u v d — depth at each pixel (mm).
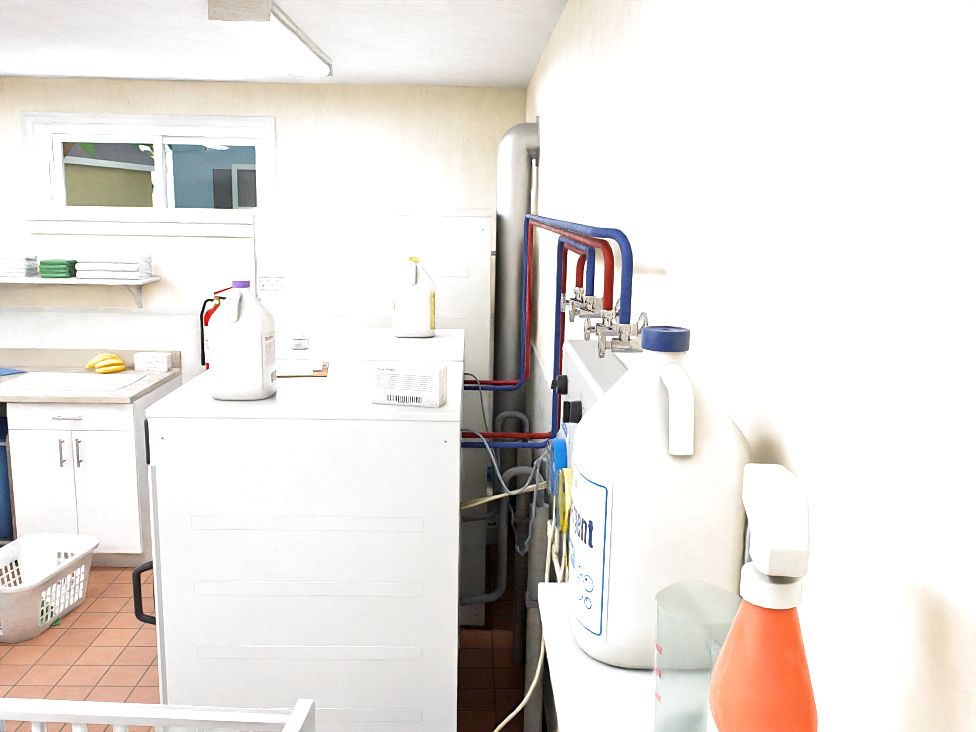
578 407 1495
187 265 4818
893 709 575
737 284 922
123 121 4662
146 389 4389
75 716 1722
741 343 906
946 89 521
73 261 4677
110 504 4303
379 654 2209
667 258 1253
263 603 2181
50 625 3803
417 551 2164
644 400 771
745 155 902
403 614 2192
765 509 486
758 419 849
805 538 479
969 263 494
